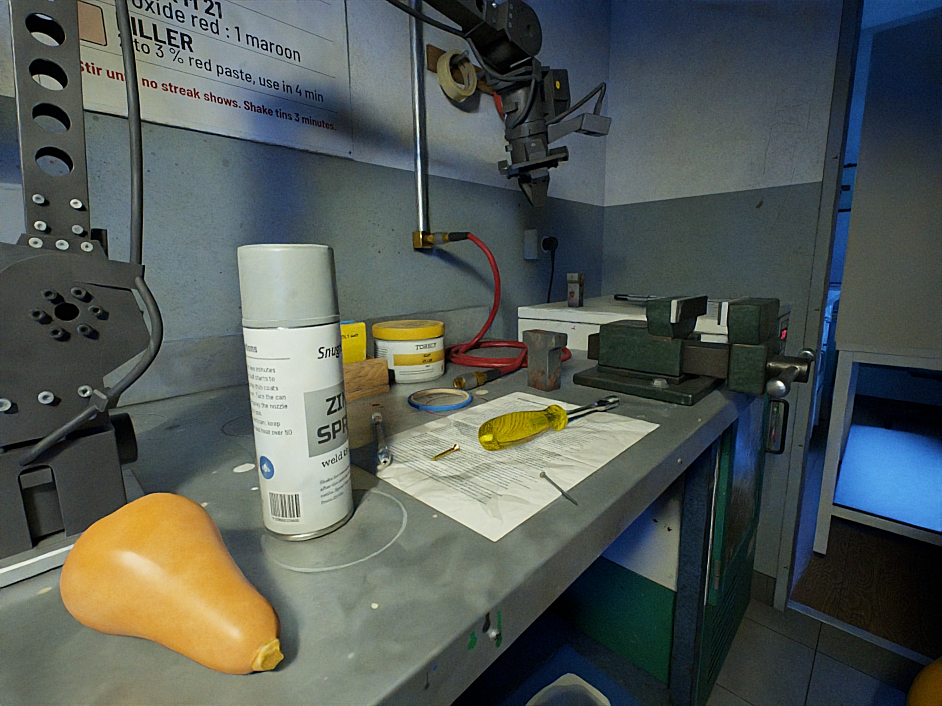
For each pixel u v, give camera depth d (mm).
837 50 1105
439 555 285
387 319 919
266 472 296
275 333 275
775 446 1322
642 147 1475
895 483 1681
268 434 289
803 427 1259
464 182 1078
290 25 737
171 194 649
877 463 1849
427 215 1005
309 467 294
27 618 238
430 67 951
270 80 723
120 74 587
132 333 305
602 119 628
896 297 1363
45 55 277
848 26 1084
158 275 648
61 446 283
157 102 619
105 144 590
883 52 1311
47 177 283
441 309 1068
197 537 221
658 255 1486
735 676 1152
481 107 1092
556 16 1272
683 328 628
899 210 1332
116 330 298
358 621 232
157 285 649
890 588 1452
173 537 214
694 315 626
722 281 1361
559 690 880
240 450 457
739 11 1240
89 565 199
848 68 1094
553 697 866
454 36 1006
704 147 1346
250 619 198
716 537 890
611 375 669
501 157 1166
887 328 1386
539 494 356
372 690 194
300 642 220
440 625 229
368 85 862
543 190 650
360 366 626
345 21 806
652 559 993
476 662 237
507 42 583
